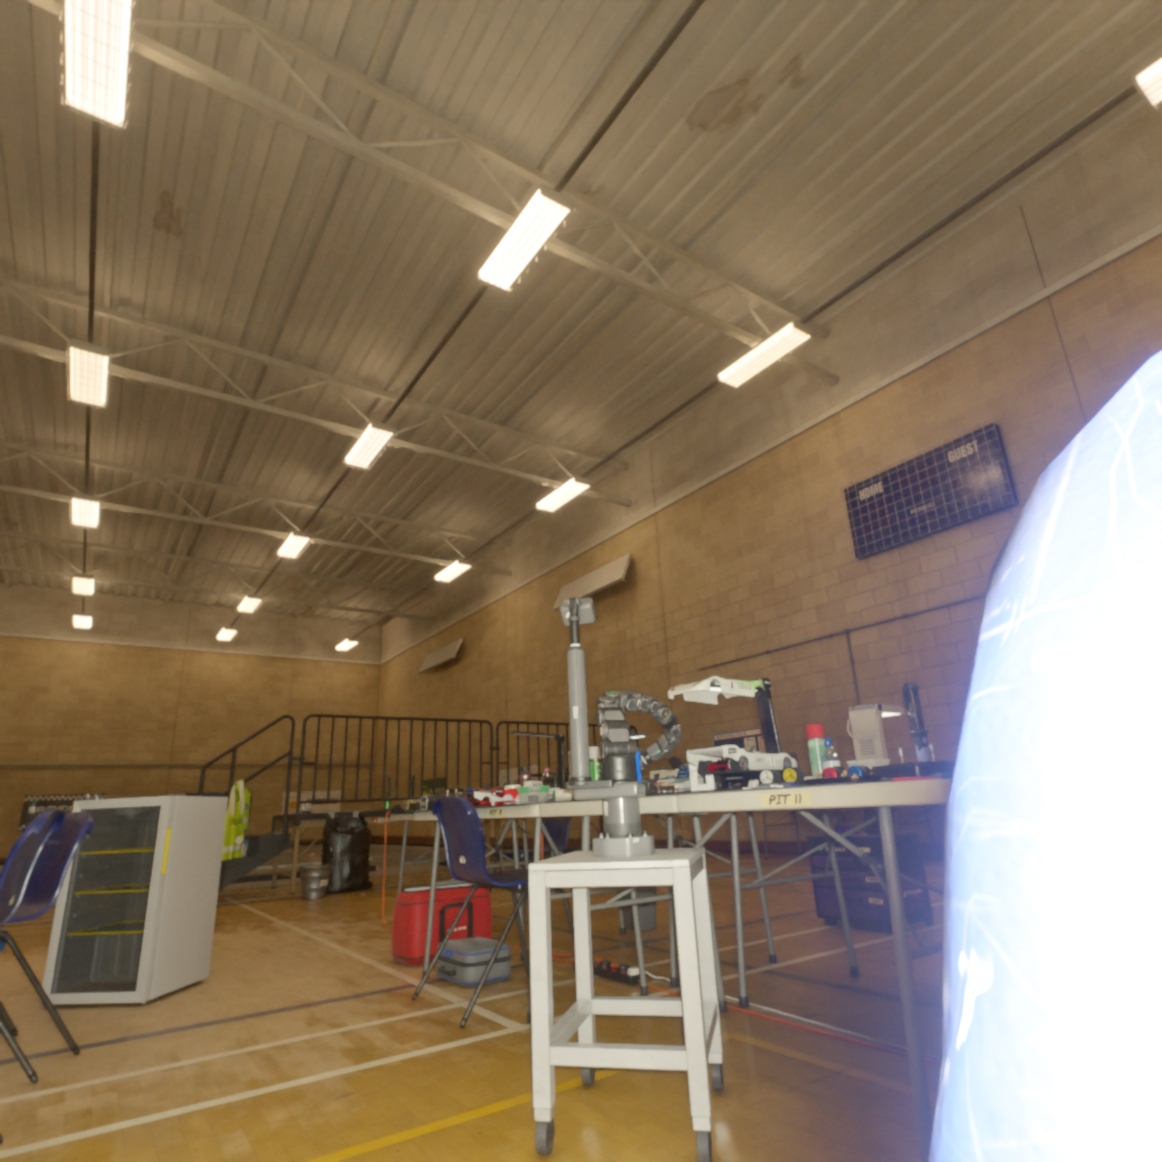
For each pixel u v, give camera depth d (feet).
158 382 30.266
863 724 7.902
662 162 24.884
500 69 21.635
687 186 26.026
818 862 13.627
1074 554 0.226
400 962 11.701
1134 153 23.628
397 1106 5.916
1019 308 25.983
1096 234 24.252
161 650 68.840
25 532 53.348
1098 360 23.650
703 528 38.731
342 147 20.043
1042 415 24.884
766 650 33.689
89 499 39.555
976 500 26.040
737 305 32.236
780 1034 7.279
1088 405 23.709
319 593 63.480
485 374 36.721
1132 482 0.232
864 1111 5.416
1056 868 0.178
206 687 70.186
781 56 21.517
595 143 20.082
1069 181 25.242
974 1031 0.172
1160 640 0.195
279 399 37.779
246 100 18.618
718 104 23.079
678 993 8.949
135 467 43.188
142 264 28.317
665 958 11.127
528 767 13.586
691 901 5.155
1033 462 24.911
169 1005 9.626
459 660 63.036
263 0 19.424
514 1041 7.449
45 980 9.887
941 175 25.419
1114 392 23.123
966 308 27.811
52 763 61.495
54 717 62.604
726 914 15.192
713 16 20.488
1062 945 0.168
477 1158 4.961
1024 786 0.195
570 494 41.537
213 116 22.707
